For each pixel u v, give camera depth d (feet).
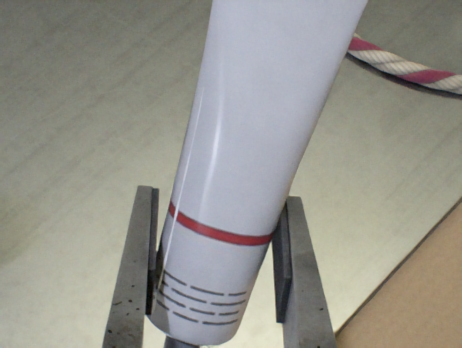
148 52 2.099
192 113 1.017
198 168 1.012
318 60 0.997
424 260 1.978
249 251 1.029
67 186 1.941
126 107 2.034
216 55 0.997
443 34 2.207
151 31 2.124
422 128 2.091
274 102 0.998
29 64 2.054
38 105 2.013
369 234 1.967
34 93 2.025
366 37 2.180
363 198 2.002
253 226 1.020
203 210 1.015
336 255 1.939
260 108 0.998
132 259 0.989
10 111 2.000
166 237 1.041
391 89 2.126
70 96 2.031
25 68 2.048
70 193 1.935
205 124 1.006
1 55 2.056
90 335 1.814
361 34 2.182
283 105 0.999
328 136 2.057
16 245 1.875
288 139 1.006
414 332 1.908
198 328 1.042
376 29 2.192
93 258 1.880
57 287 1.847
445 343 1.905
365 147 2.055
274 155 1.006
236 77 0.995
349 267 1.931
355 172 2.026
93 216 1.919
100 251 1.888
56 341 1.802
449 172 2.051
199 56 2.109
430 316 1.926
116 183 1.955
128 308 0.942
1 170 1.940
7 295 1.830
